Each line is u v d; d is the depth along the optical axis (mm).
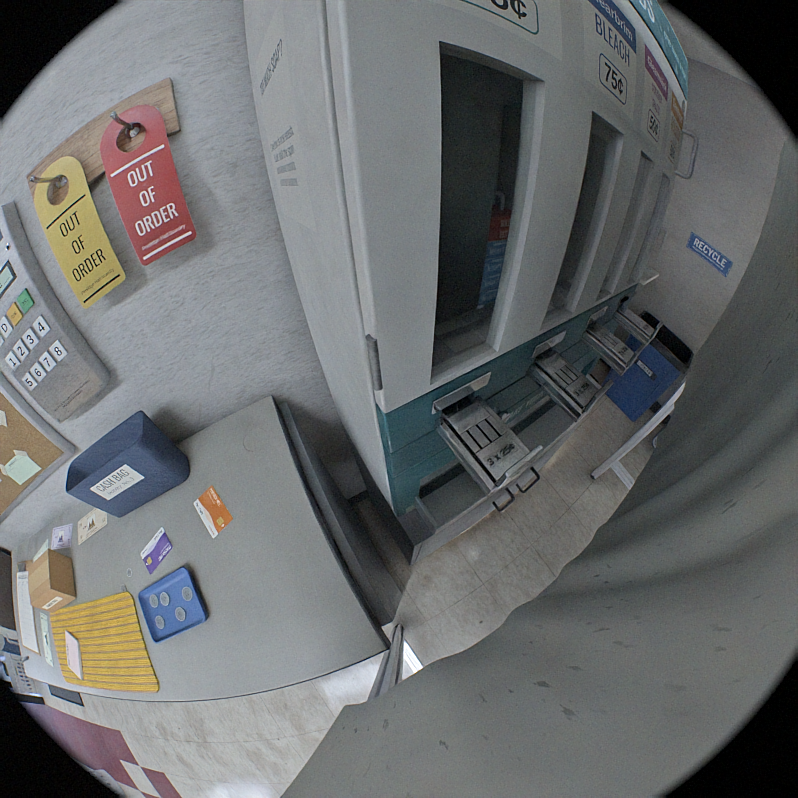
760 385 107
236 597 294
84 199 116
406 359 203
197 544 341
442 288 322
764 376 101
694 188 530
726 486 96
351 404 385
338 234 140
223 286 362
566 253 401
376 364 190
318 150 107
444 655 814
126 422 322
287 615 285
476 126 176
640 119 101
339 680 747
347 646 261
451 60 193
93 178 114
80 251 153
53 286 158
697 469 165
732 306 323
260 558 336
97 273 190
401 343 188
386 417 245
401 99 72
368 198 106
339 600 303
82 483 245
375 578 449
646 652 59
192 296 340
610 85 70
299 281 356
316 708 641
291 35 50
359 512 1258
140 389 371
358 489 1182
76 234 135
